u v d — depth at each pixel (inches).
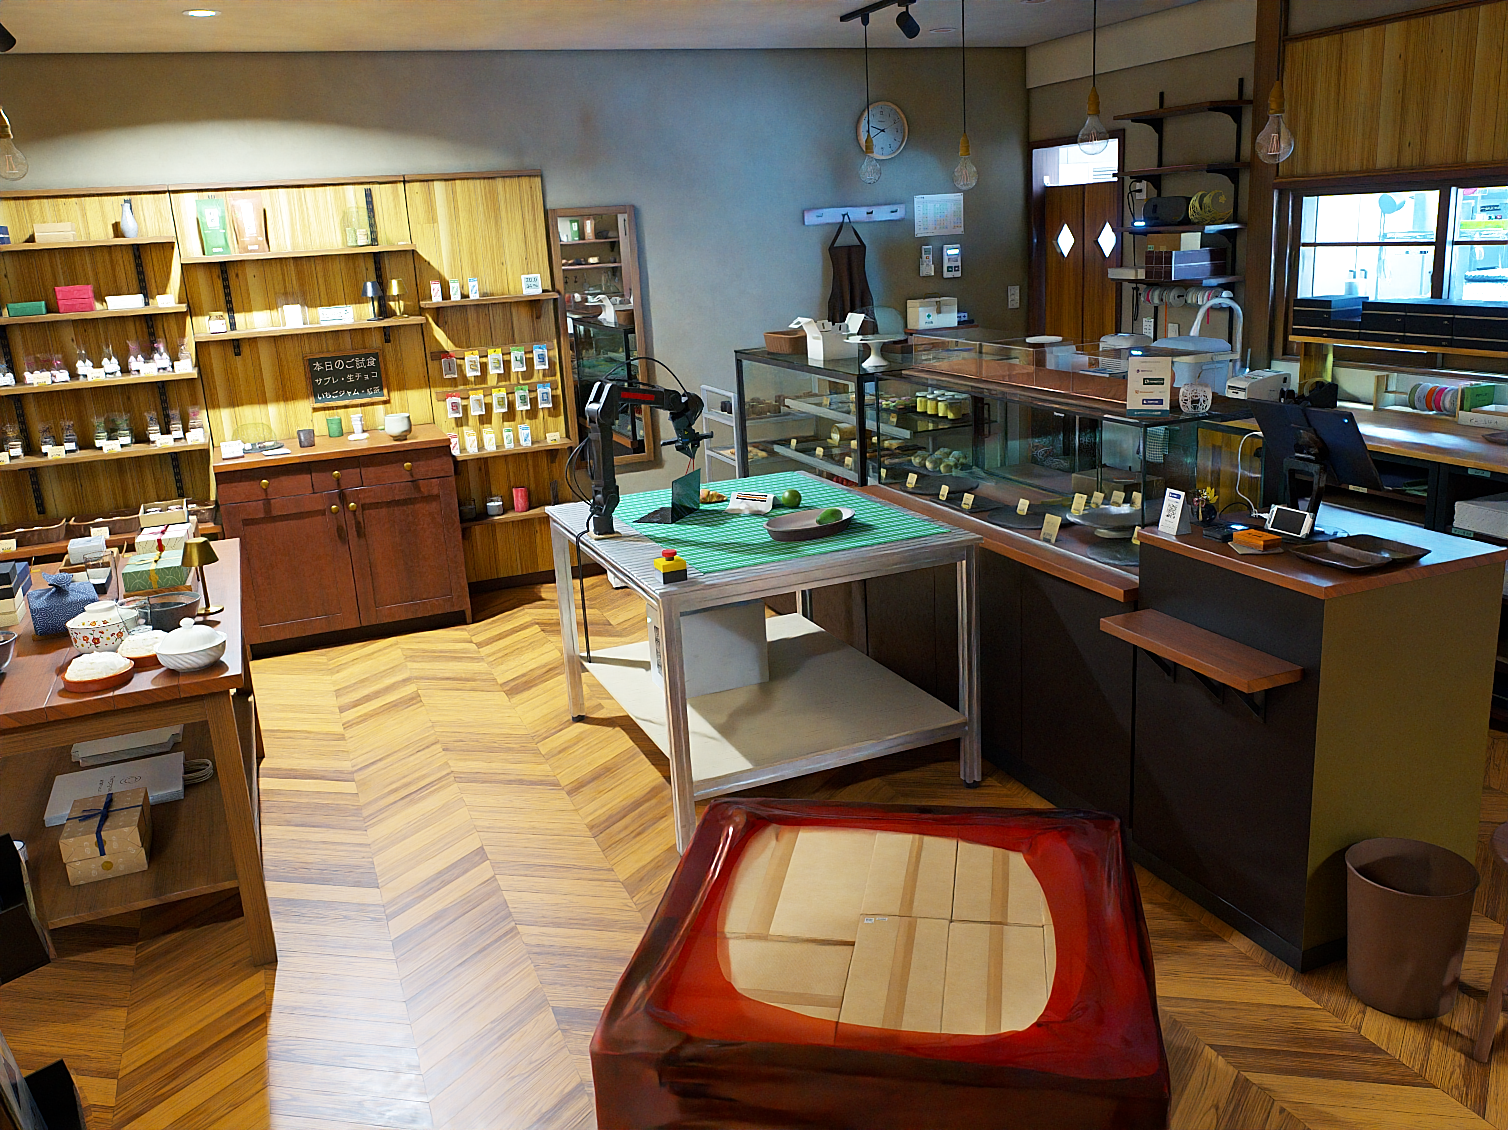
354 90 212.99
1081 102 246.48
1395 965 100.85
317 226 214.64
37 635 124.08
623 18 195.04
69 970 120.46
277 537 205.33
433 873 134.78
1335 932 109.28
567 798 150.75
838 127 247.60
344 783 158.74
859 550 136.44
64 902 114.33
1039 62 255.81
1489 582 106.80
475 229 224.89
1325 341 188.26
